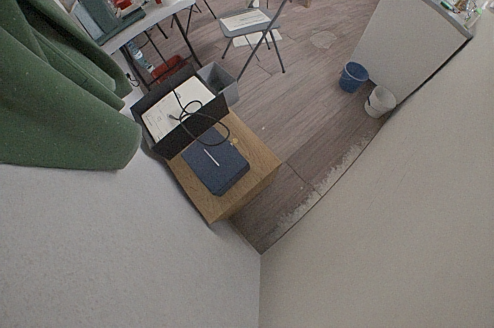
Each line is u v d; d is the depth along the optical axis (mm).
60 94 114
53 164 137
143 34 1438
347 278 254
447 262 112
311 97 1250
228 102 1163
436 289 99
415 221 223
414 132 514
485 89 198
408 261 171
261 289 479
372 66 1103
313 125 1175
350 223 445
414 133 508
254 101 1239
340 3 1843
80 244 122
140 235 244
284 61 1374
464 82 320
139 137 296
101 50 199
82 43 178
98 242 151
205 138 577
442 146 288
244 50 1426
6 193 56
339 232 454
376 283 188
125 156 278
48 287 55
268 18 912
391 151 609
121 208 245
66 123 141
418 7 525
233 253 593
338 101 1242
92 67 199
